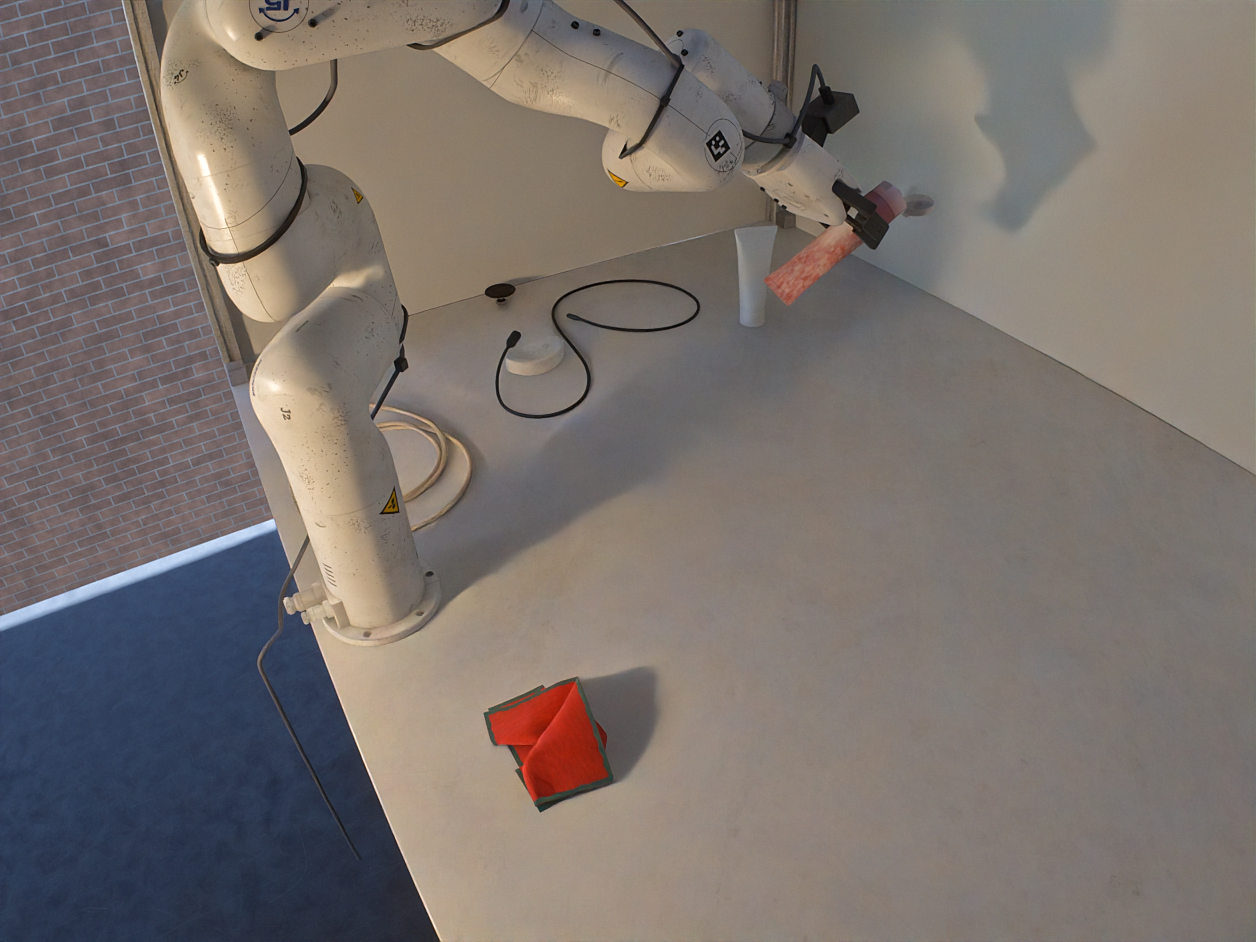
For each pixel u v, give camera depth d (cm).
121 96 366.0
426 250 133.0
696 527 92.8
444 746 71.2
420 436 109.1
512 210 137.0
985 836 61.8
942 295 134.6
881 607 82.1
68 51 342.2
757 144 75.9
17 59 331.5
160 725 175.3
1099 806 62.7
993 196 118.6
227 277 60.3
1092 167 102.3
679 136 64.3
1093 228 105.6
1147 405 107.1
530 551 90.8
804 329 128.0
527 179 135.4
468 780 68.4
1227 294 91.6
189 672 187.8
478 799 67.0
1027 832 61.6
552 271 146.9
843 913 57.8
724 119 66.4
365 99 115.7
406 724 73.2
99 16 341.5
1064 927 55.0
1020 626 78.9
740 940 56.7
